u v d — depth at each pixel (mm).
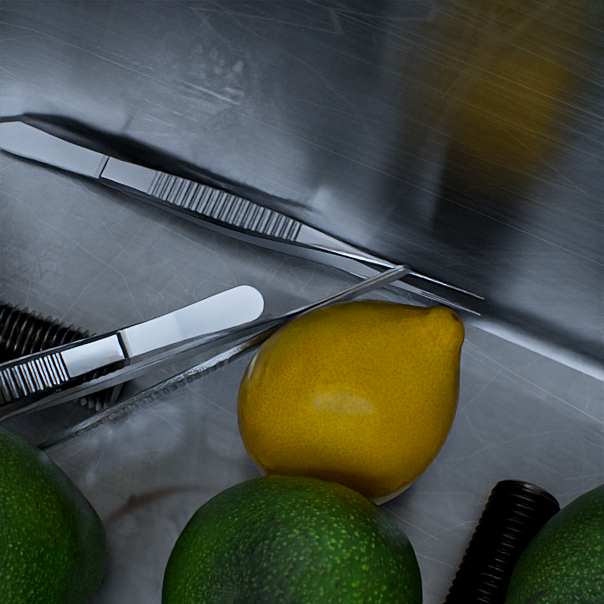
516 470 417
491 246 392
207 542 331
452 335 370
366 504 341
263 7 332
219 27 350
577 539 347
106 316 433
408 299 434
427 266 423
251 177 421
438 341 369
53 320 432
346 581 314
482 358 428
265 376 375
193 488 415
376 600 317
